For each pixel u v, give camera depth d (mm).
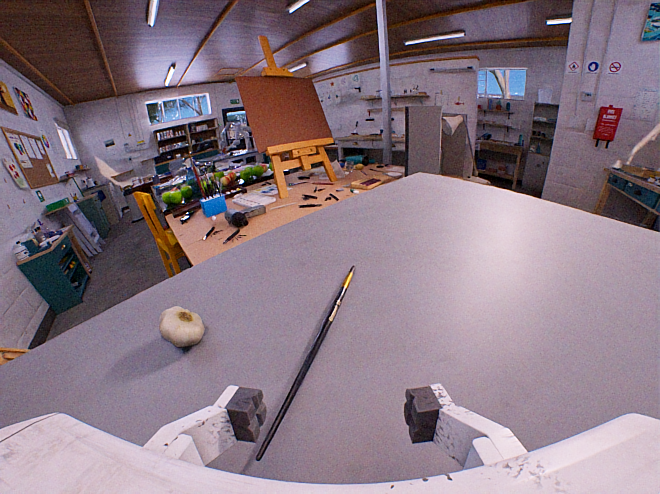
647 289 179
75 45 1457
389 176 1271
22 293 985
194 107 5065
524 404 120
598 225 367
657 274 198
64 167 2458
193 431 54
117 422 118
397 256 323
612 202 1462
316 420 139
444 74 2310
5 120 1147
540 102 2854
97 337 194
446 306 229
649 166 1113
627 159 1237
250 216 836
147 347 191
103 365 163
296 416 142
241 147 6517
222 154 3920
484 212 452
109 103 3431
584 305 186
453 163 1295
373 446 119
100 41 1555
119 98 3549
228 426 65
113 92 3205
